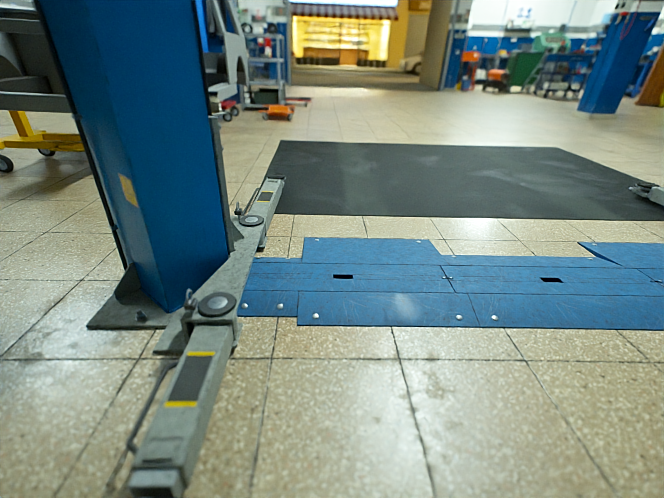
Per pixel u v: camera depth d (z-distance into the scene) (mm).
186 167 1055
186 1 901
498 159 3188
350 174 2656
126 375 981
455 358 1075
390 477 769
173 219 1083
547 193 2418
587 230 1921
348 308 1231
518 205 2204
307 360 1046
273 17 8252
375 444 831
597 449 845
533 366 1060
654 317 1260
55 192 2136
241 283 1152
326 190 2330
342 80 11547
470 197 2303
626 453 840
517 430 877
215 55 4585
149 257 1111
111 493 727
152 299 1246
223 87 3517
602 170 2960
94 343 1081
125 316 1171
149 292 1260
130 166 935
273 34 4675
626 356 1112
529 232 1876
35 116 4155
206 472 766
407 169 2823
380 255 1549
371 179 2567
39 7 895
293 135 3831
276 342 1107
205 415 799
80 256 1514
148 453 678
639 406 955
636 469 810
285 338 1123
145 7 838
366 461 796
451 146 3593
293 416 886
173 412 760
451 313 1234
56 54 948
